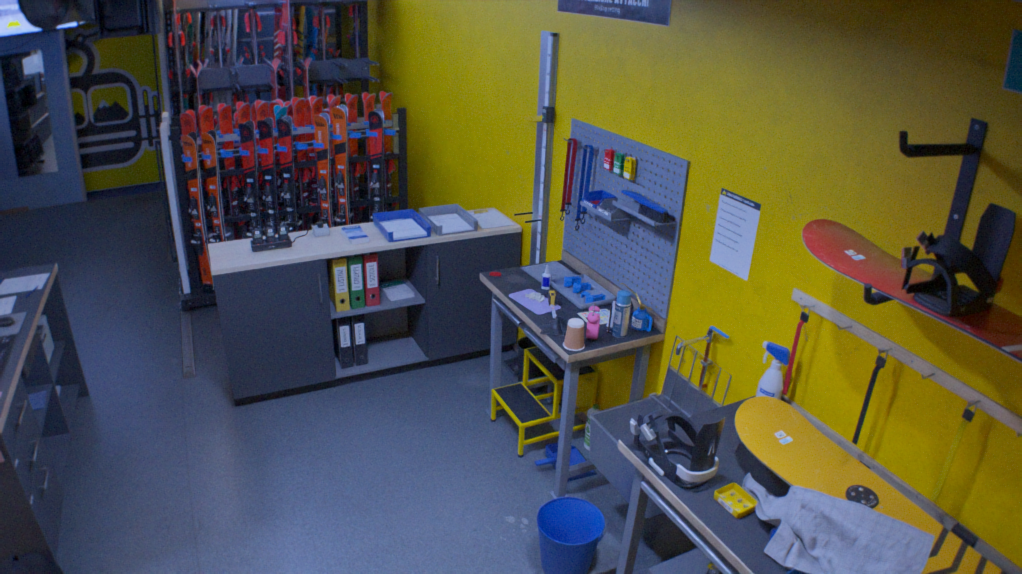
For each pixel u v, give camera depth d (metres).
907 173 1.733
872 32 1.740
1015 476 1.524
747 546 1.730
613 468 2.690
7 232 6.139
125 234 6.129
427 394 3.911
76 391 3.528
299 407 3.724
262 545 2.761
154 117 7.397
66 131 6.687
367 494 3.112
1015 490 1.525
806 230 1.813
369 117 4.879
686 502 1.893
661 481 1.981
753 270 2.372
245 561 2.668
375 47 6.349
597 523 2.714
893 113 1.737
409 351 4.160
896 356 1.848
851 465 1.864
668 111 2.652
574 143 3.236
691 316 2.737
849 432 2.062
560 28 3.277
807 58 1.978
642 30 2.702
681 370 2.852
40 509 2.362
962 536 1.554
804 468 1.857
